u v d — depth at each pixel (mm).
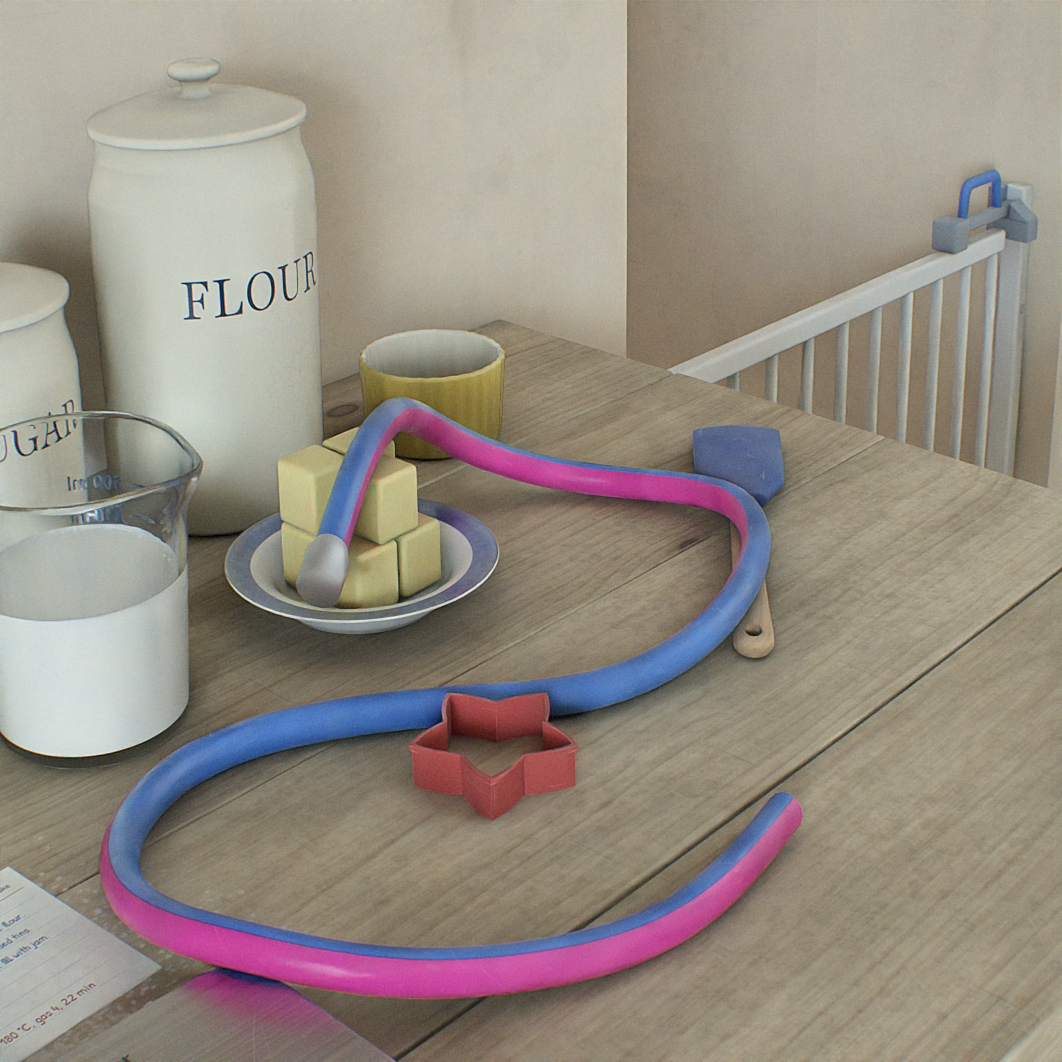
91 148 1075
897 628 924
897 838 760
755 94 2322
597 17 1385
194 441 1009
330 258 1239
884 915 713
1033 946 692
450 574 955
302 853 759
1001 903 717
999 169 2106
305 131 1197
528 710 835
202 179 965
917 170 2185
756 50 2303
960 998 666
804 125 2283
